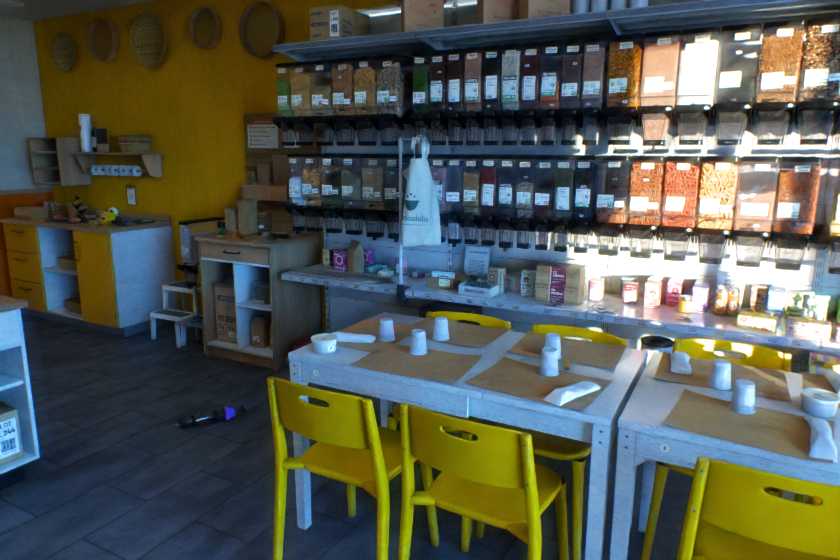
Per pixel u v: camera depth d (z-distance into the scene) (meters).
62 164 5.451
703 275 3.246
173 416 3.517
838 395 1.792
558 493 2.028
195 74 4.840
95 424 3.411
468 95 3.184
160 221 5.301
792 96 2.540
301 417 1.965
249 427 3.380
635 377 2.114
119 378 4.100
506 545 2.375
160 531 2.454
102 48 5.313
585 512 2.594
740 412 1.792
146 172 5.320
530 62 3.006
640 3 2.879
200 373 4.197
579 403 1.862
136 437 3.258
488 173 3.290
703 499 1.519
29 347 4.738
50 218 5.504
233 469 2.934
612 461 3.023
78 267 5.032
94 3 5.016
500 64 3.091
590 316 3.072
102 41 5.270
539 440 2.279
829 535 1.387
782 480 1.386
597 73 2.863
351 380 2.203
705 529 1.740
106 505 2.633
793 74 2.505
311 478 2.856
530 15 3.019
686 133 3.166
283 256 4.181
